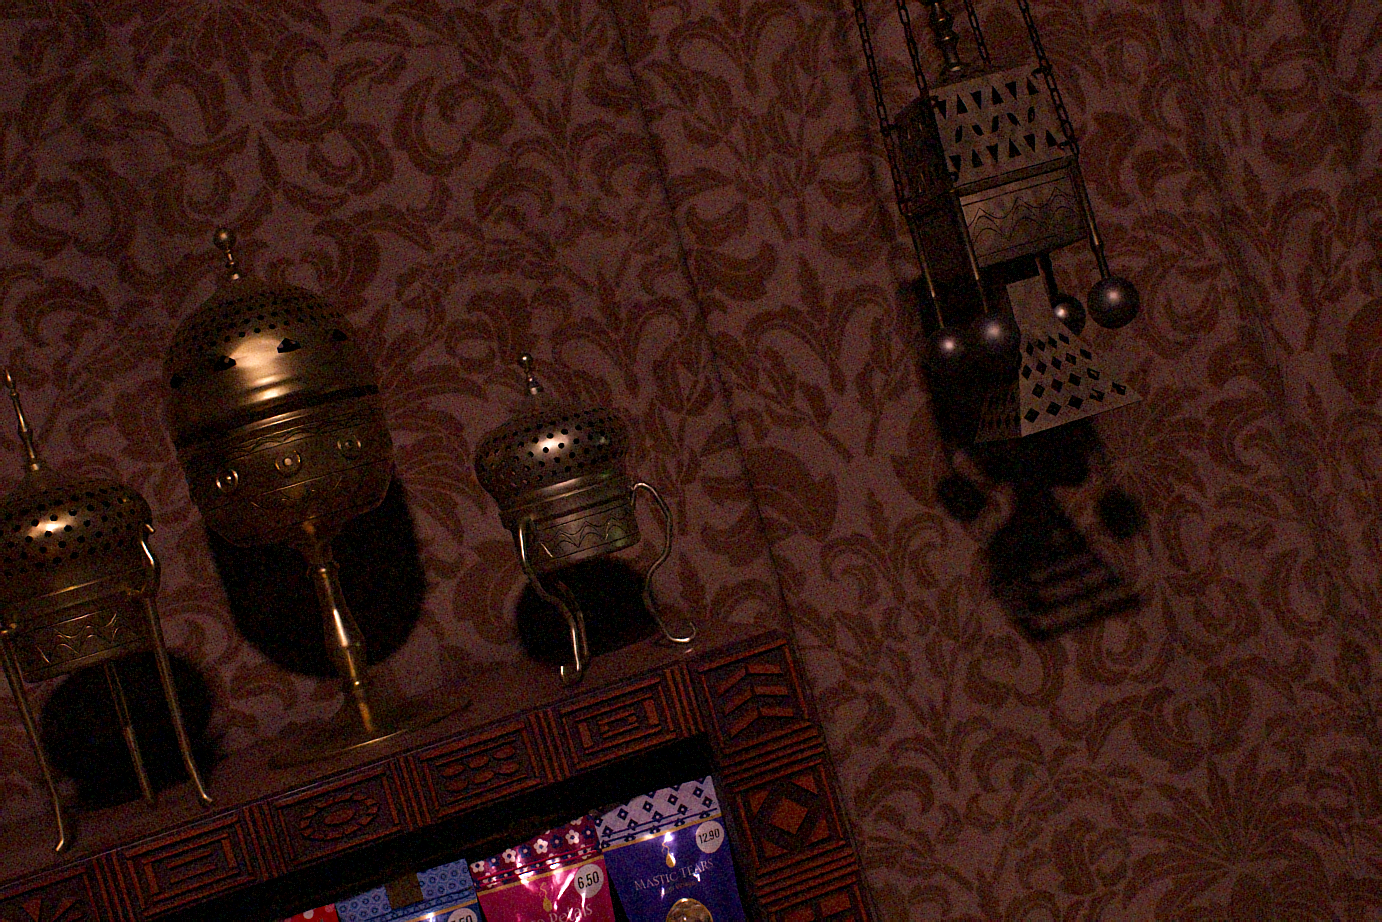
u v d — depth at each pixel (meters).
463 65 1.381
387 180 1.373
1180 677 1.459
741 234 1.404
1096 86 1.470
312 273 1.356
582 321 1.403
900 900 1.421
